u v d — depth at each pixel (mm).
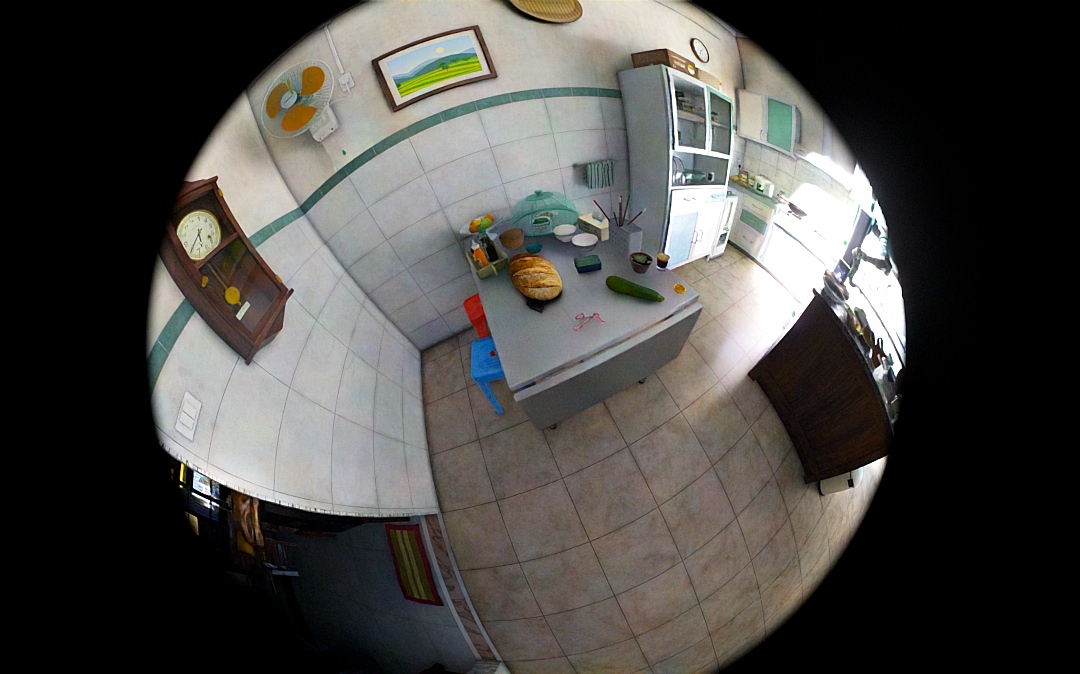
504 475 1075
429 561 784
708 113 446
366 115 440
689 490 744
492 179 1013
